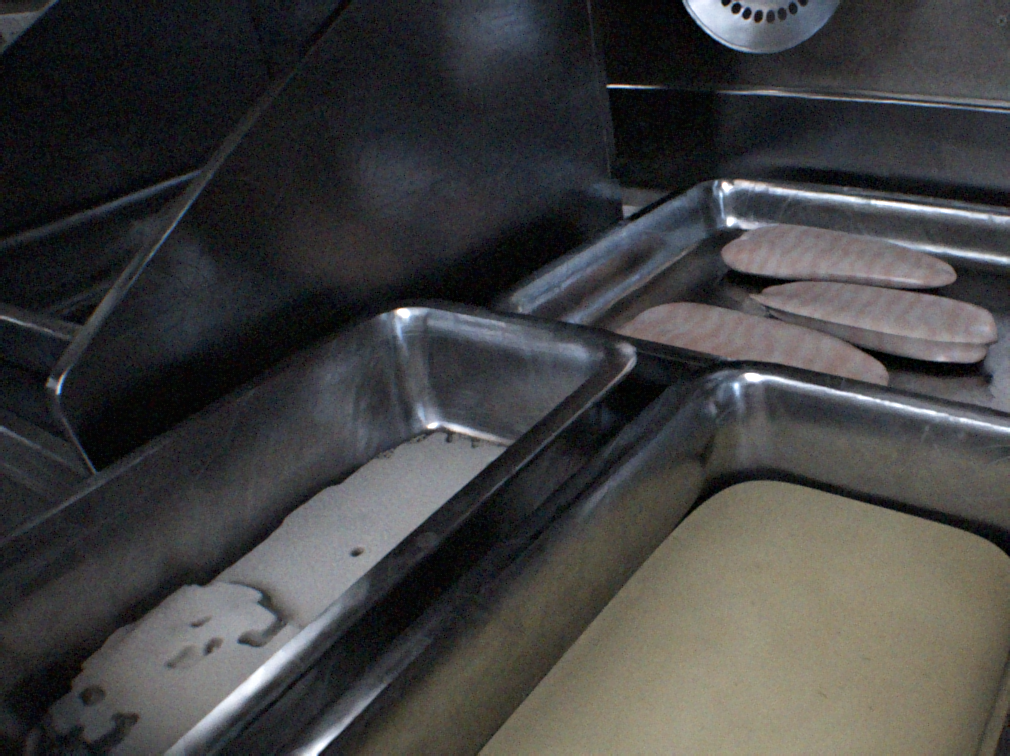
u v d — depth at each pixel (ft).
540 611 0.786
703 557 0.942
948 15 1.736
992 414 0.921
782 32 1.697
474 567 0.749
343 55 1.204
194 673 0.836
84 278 1.857
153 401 1.047
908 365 1.440
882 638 0.826
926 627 0.835
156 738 0.764
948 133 1.809
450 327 1.237
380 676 0.641
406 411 1.304
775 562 0.930
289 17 2.133
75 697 0.804
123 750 0.751
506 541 0.779
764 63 1.994
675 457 0.969
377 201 1.336
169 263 1.029
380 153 1.318
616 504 0.878
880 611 0.858
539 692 0.785
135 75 1.948
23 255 1.731
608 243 1.692
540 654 0.792
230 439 1.034
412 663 0.654
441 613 0.700
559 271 1.572
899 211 1.820
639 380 1.380
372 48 1.249
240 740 0.649
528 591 0.768
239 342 1.154
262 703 0.618
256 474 1.073
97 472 0.992
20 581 0.813
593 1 1.719
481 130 1.518
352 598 0.718
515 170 1.630
